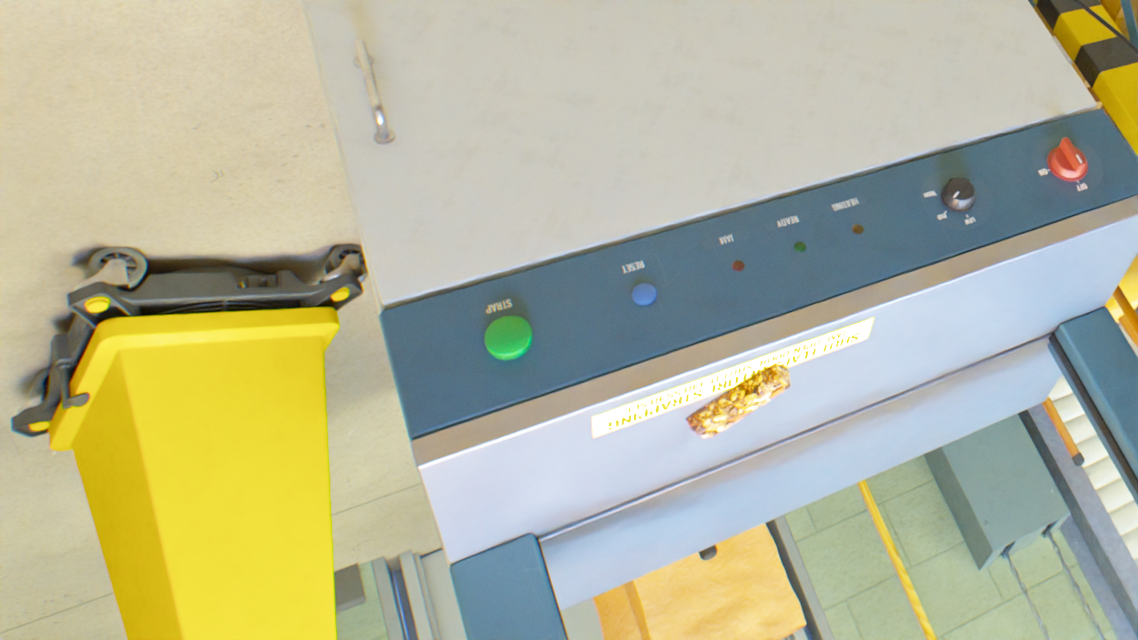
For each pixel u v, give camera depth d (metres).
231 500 1.607
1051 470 3.516
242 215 1.757
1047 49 1.567
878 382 1.412
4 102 1.410
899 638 3.109
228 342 1.728
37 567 2.179
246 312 1.753
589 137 1.267
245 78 1.567
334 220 1.868
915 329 1.340
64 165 1.525
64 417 1.683
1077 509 3.427
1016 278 1.378
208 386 1.673
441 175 1.185
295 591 1.595
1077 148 1.450
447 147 1.208
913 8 1.543
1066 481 3.447
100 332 1.612
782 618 1.874
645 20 1.395
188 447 1.609
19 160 1.484
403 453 2.546
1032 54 1.553
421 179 1.176
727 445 1.321
